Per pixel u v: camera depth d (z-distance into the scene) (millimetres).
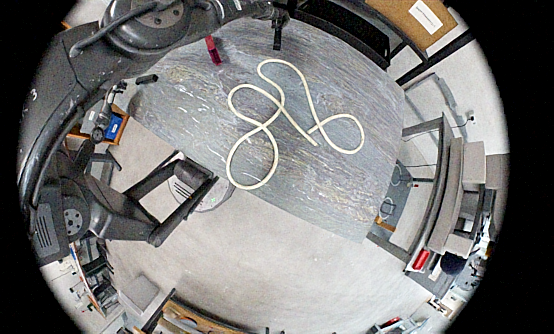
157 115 409
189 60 417
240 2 134
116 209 232
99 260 902
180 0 51
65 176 76
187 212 618
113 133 1012
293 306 1071
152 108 410
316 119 391
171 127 407
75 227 74
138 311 598
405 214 1109
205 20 99
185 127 407
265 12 218
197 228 1107
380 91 415
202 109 409
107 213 186
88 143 226
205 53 418
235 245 1103
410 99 767
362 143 396
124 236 249
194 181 755
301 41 421
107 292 806
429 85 473
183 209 562
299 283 1087
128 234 268
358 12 438
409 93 727
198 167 838
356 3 231
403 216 1108
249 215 1114
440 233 190
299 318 1059
